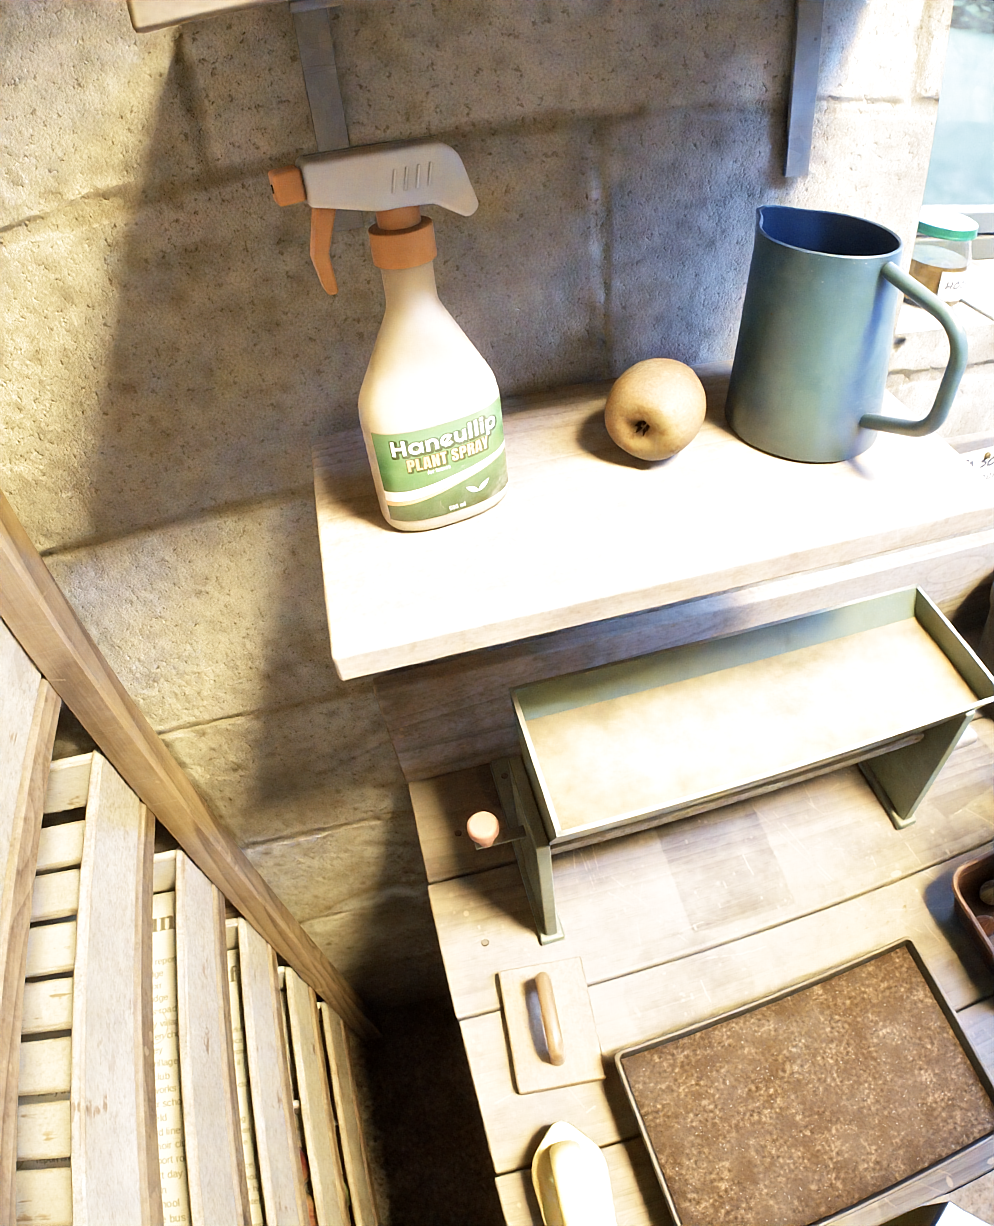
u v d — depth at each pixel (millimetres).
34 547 538
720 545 446
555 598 426
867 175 515
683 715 622
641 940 725
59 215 406
